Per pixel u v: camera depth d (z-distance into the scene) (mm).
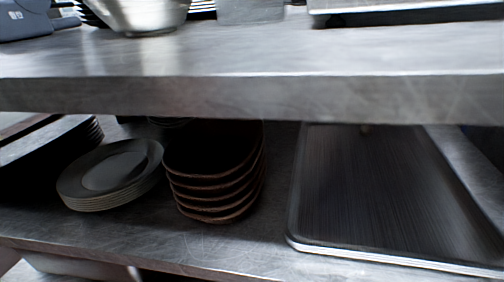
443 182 516
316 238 427
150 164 607
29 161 591
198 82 213
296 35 330
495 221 446
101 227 502
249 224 481
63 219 528
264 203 525
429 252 390
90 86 239
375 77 182
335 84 190
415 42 248
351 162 596
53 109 264
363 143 660
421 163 573
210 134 569
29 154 586
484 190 508
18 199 581
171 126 797
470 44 225
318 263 403
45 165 620
